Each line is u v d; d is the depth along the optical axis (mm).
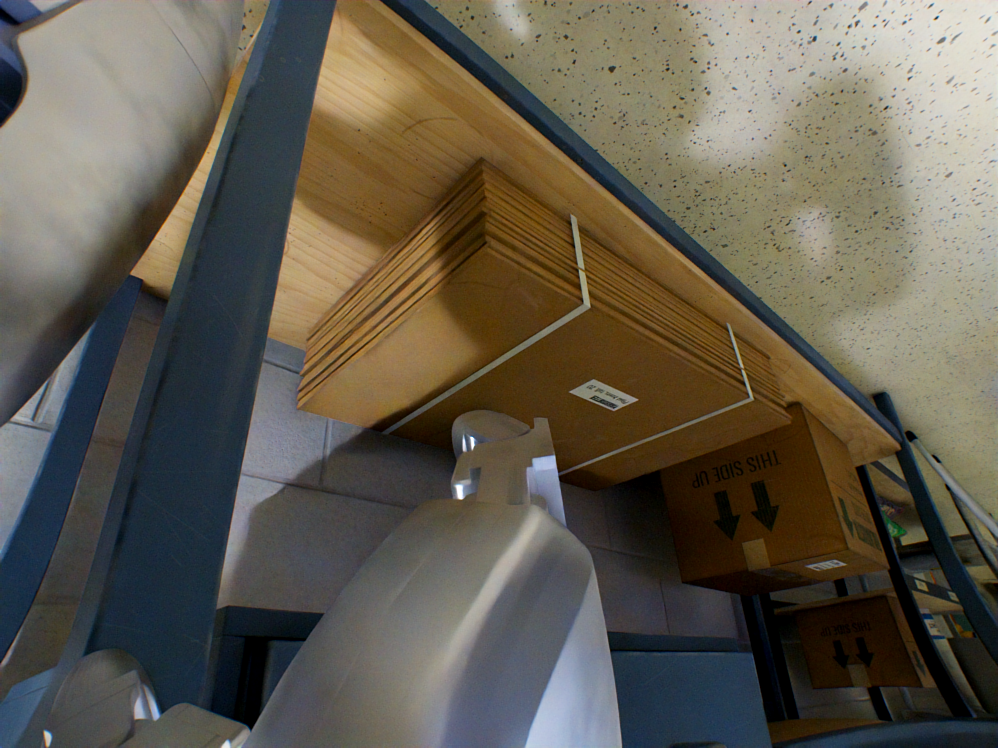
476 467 136
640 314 768
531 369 795
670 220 835
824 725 1318
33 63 126
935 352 1465
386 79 572
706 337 896
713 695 412
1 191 112
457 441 186
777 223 1030
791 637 1977
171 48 171
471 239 608
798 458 1225
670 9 693
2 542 639
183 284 263
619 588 1403
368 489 1011
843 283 1193
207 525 219
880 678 1635
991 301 1273
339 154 647
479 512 105
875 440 1496
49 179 121
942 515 3007
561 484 1409
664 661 388
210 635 204
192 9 189
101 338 738
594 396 874
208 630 204
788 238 1066
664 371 818
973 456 2196
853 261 1131
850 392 1284
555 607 93
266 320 275
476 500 117
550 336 724
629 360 786
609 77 772
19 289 112
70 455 661
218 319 257
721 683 426
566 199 721
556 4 684
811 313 1285
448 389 834
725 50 742
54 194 121
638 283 809
